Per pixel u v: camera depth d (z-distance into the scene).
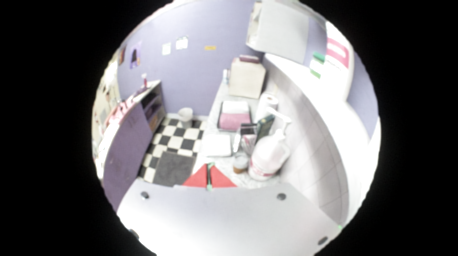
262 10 0.249
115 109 1.001
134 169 1.078
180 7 0.511
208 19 0.892
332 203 0.179
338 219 0.102
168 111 2.076
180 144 1.775
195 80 1.646
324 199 0.228
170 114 2.115
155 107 1.779
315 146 0.363
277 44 0.397
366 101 0.093
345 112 0.108
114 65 1.289
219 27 1.022
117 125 0.740
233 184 0.092
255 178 0.591
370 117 0.083
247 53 1.331
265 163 0.476
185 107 2.015
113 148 0.633
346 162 0.061
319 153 0.331
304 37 0.321
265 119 0.669
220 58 1.399
